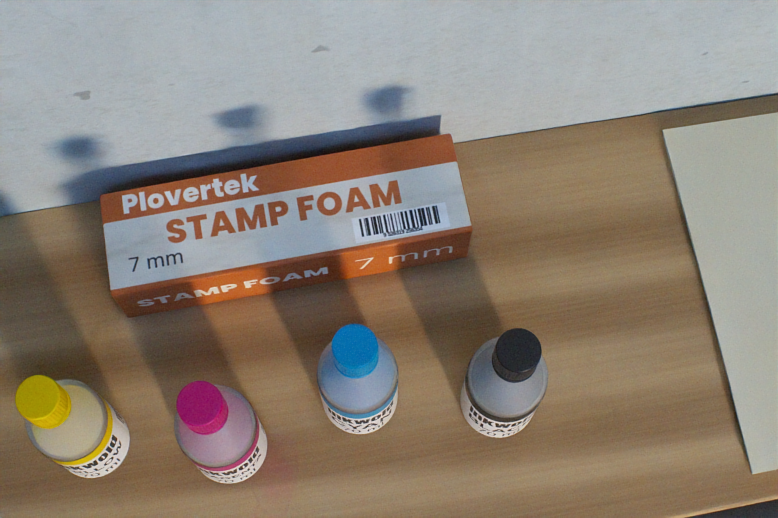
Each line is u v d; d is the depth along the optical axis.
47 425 0.552
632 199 0.700
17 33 0.516
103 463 0.618
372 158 0.659
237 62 0.577
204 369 0.666
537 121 0.704
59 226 0.694
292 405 0.659
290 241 0.643
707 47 0.648
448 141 0.663
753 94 0.719
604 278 0.684
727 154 0.704
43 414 0.539
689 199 0.694
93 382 0.663
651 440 0.653
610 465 0.649
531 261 0.687
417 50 0.597
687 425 0.656
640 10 0.596
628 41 0.626
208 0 0.520
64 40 0.529
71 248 0.689
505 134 0.714
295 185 0.654
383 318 0.676
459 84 0.641
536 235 0.693
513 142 0.712
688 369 0.666
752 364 0.661
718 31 0.632
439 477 0.646
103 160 0.652
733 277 0.679
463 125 0.691
